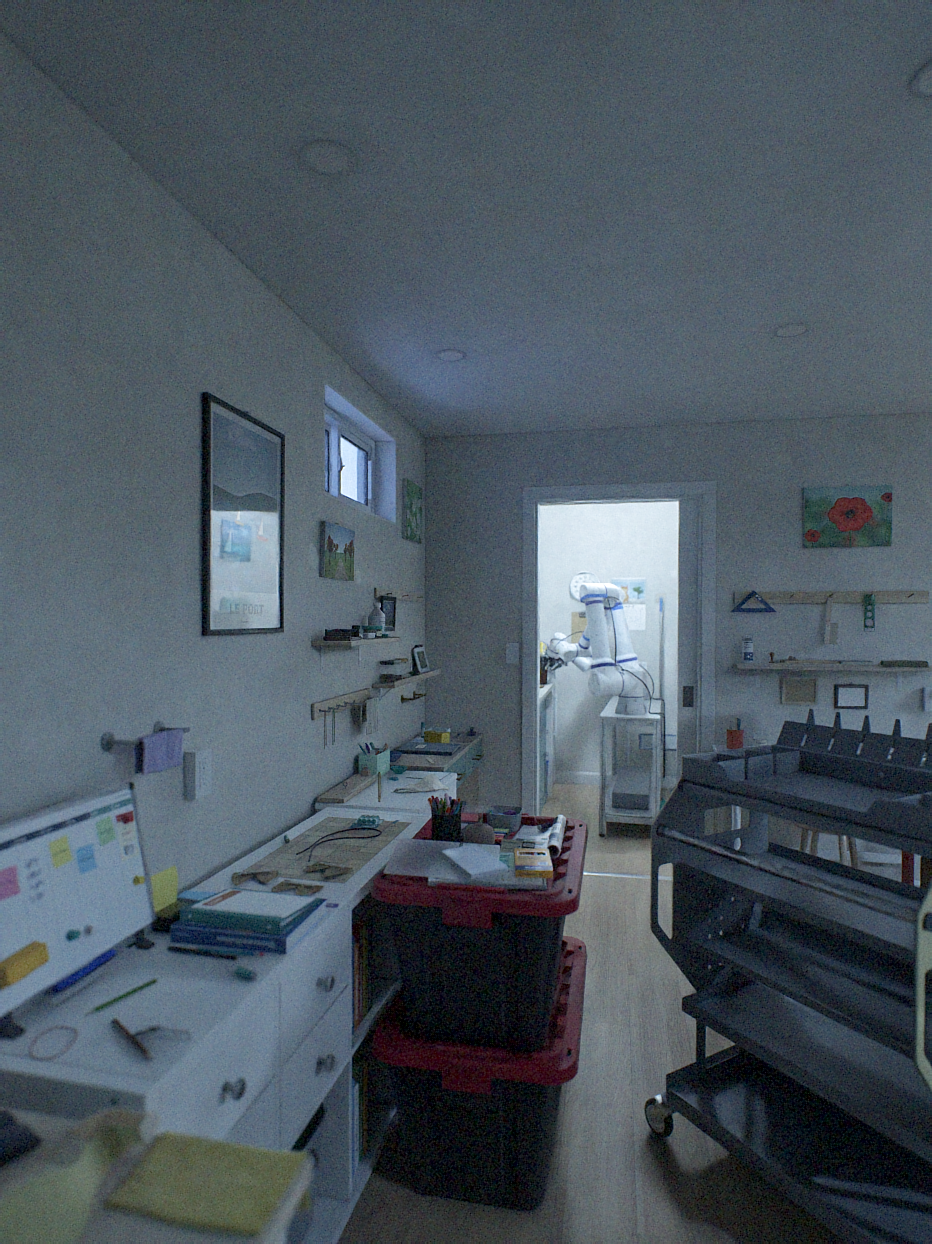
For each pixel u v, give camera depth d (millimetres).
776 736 3709
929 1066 1325
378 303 2333
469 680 4032
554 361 2856
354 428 3258
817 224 1860
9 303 1274
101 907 1352
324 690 2669
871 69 1336
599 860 4178
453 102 1423
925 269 2098
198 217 1834
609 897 3624
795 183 1686
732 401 3376
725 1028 1796
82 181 1446
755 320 2460
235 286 2029
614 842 4515
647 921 3338
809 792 1751
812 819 1573
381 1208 1712
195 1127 1098
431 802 2014
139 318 1622
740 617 3735
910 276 2142
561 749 6146
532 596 3936
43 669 1355
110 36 1263
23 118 1302
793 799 1627
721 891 1995
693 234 1910
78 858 1319
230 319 2004
